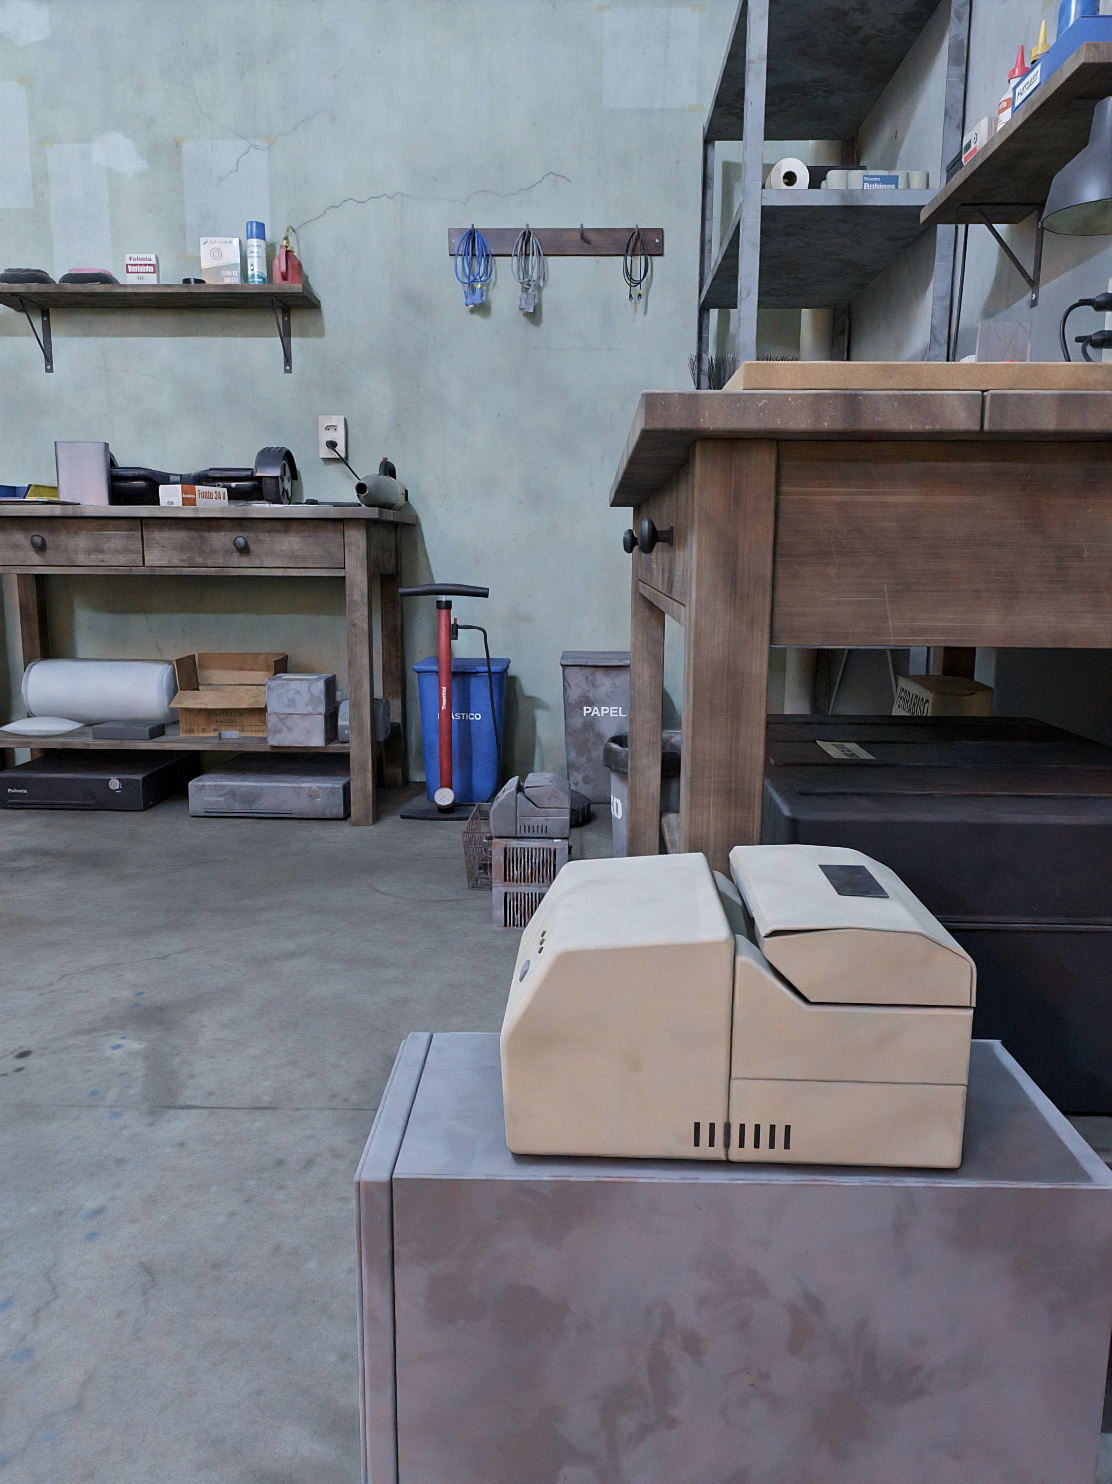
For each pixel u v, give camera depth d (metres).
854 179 2.134
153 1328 0.992
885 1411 0.600
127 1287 1.047
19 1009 1.675
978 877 0.848
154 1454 0.854
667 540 1.044
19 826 2.775
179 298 3.013
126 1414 0.893
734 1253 0.585
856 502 0.749
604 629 3.258
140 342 3.158
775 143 3.013
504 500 3.202
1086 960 0.857
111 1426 0.881
